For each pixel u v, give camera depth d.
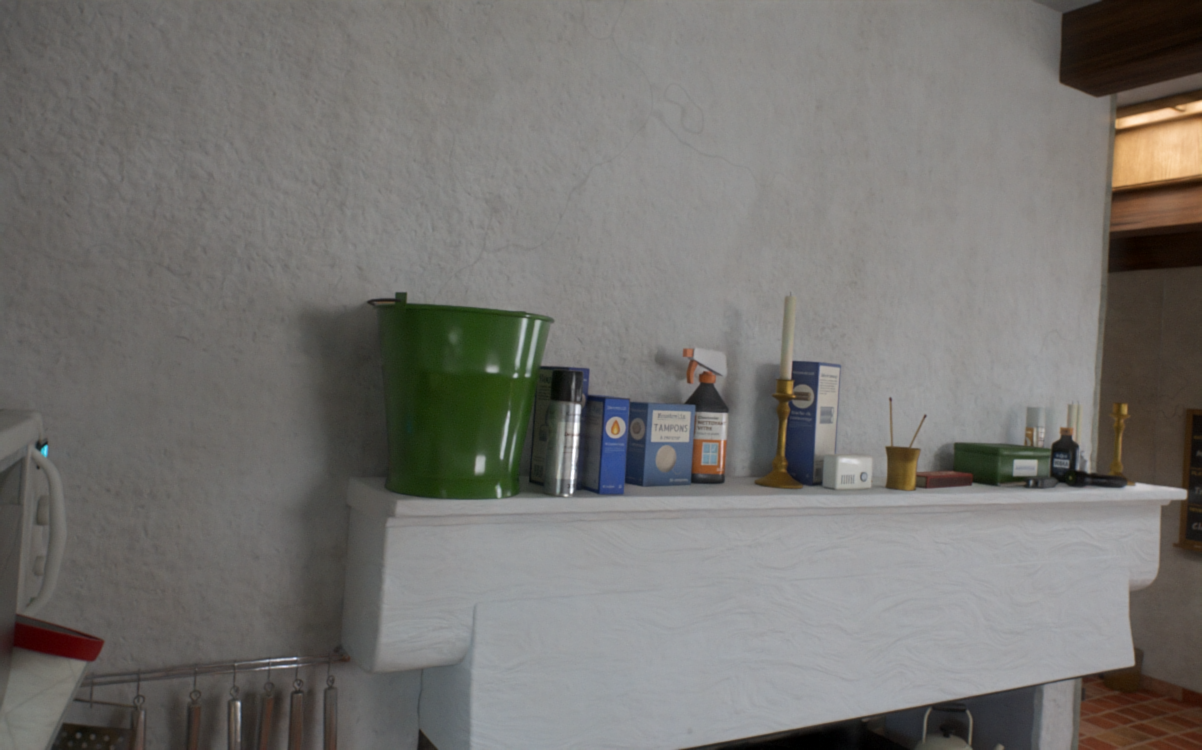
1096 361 2.482
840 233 2.002
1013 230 2.297
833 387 1.864
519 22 1.612
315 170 1.441
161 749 1.348
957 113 2.184
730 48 1.843
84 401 1.290
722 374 1.730
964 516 1.935
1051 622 2.068
